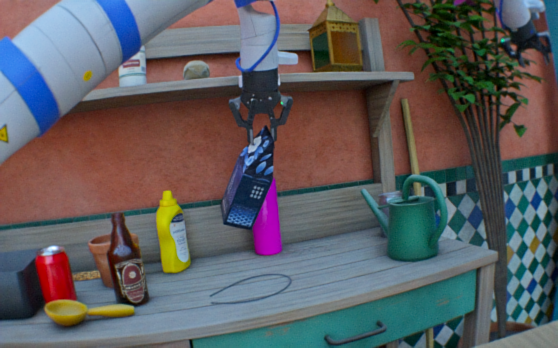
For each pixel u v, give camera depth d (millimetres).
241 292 755
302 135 1167
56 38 277
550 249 1553
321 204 1132
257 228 999
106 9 302
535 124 1477
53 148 962
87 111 972
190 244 1030
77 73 298
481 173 1203
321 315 688
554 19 1323
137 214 1036
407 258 827
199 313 662
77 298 742
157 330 595
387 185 1192
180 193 1074
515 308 1500
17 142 273
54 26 278
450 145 1330
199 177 1088
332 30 993
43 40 271
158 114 1045
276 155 1148
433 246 817
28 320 611
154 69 1033
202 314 657
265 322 641
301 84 988
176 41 1017
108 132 1007
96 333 578
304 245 1067
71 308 634
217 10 1072
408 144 1238
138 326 611
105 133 1004
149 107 1036
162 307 695
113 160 1015
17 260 769
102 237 872
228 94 1041
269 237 995
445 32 1051
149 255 999
